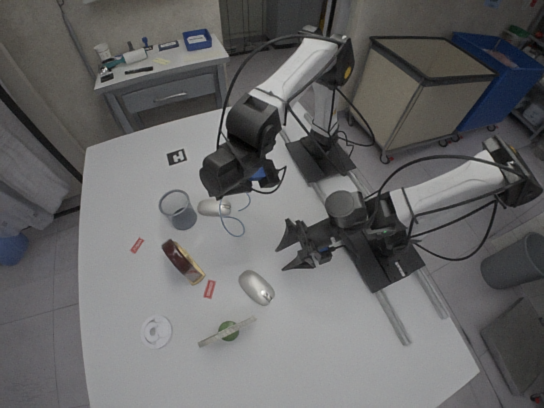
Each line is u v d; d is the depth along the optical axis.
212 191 0.381
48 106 1.090
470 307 1.218
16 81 0.852
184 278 0.602
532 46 1.913
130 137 0.893
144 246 0.647
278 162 0.819
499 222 1.537
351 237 0.640
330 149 0.751
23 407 0.876
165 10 0.964
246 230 0.679
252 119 0.336
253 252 0.643
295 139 0.882
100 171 0.798
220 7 2.507
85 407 0.932
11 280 1.261
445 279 1.320
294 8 2.462
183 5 0.974
